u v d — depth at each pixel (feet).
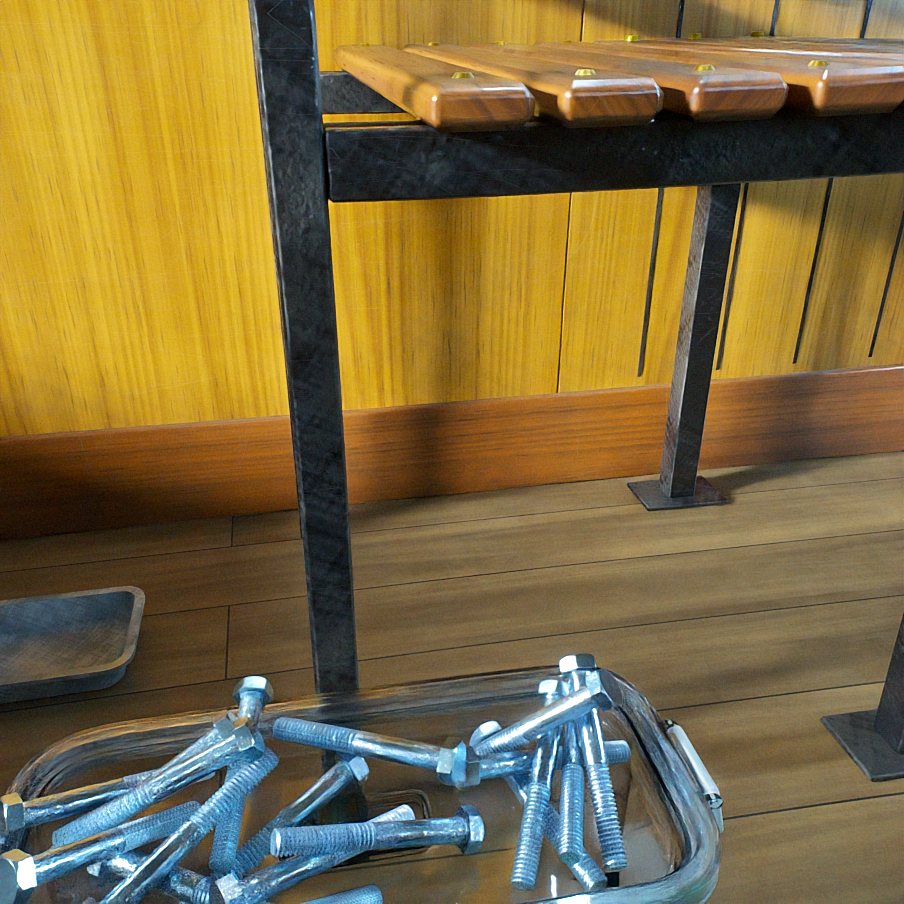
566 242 2.895
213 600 2.629
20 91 2.417
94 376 2.790
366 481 3.097
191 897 0.885
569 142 1.301
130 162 2.540
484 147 1.281
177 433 2.884
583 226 2.878
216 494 3.008
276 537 2.940
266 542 2.913
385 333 2.908
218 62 2.472
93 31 2.387
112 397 2.831
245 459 2.971
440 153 1.272
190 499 2.998
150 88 2.469
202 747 0.984
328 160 1.250
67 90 2.435
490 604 2.598
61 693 2.259
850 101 1.272
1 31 2.353
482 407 3.055
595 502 3.141
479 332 2.970
